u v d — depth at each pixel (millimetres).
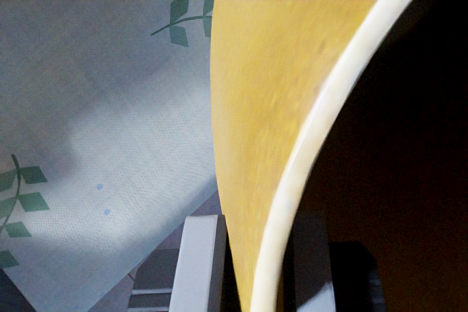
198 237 120
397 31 262
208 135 582
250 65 114
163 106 547
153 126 548
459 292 202
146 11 506
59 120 501
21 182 502
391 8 82
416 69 255
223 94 130
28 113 484
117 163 540
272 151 95
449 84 247
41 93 483
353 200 219
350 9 86
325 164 225
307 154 88
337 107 86
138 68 522
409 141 239
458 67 248
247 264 100
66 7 472
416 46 259
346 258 119
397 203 223
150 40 517
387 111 248
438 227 217
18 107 478
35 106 484
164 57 531
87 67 495
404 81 254
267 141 97
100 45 495
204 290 108
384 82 255
